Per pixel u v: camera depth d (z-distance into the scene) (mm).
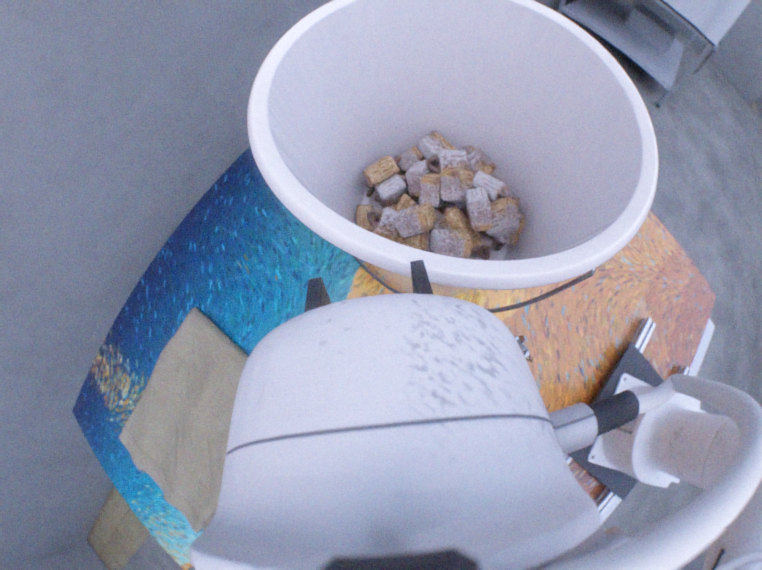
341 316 61
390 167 343
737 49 1043
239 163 452
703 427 167
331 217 138
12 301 331
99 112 342
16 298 341
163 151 543
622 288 373
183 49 400
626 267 378
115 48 279
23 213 292
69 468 714
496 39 219
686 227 1227
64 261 447
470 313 64
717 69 1515
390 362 51
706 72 1493
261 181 441
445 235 288
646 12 1099
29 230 322
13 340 356
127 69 333
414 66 271
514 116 292
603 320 367
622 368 327
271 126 159
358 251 133
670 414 228
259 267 414
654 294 366
